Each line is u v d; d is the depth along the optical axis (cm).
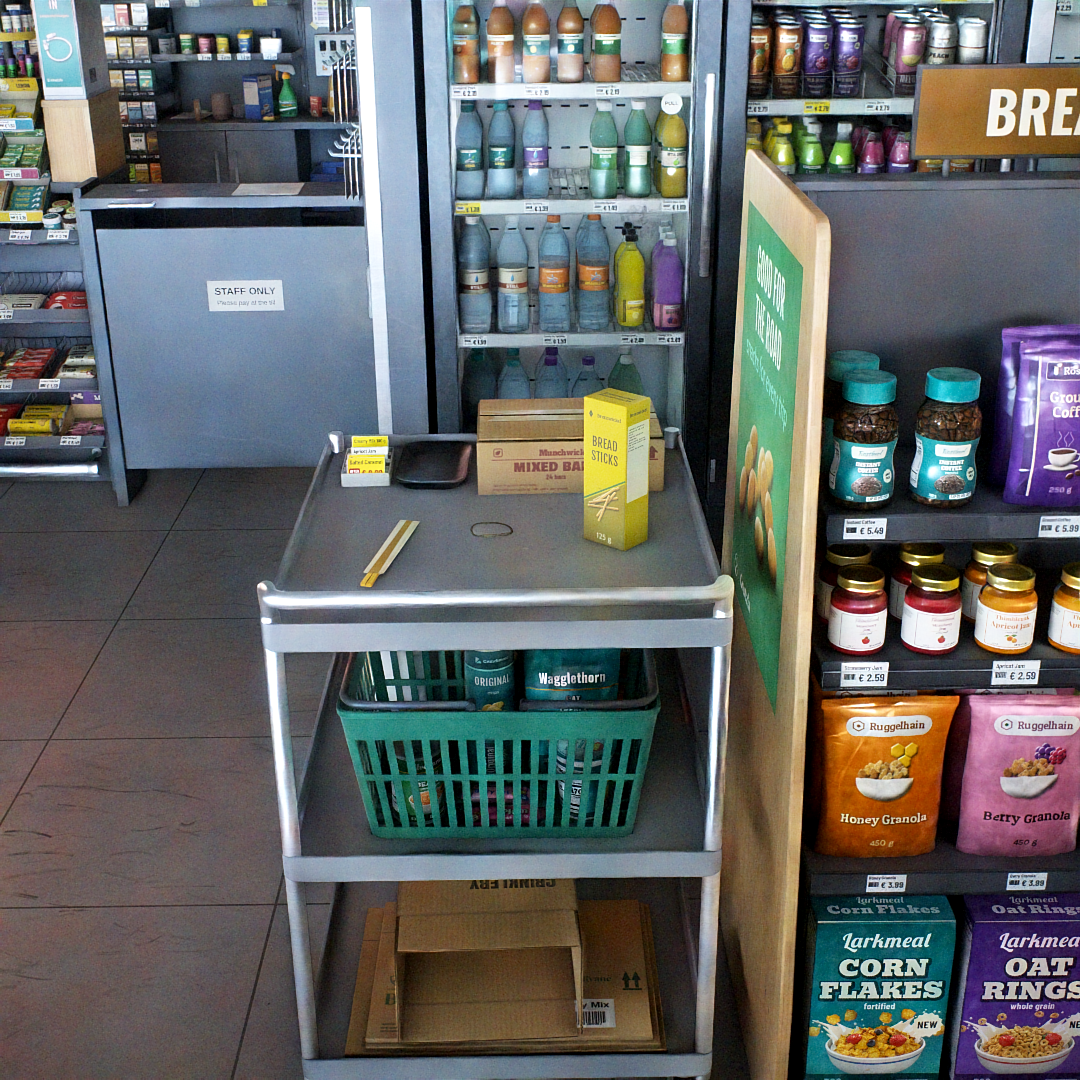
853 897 200.2
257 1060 232.1
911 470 184.3
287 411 441.6
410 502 223.7
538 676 210.9
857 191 189.9
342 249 422.4
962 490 181.1
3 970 252.6
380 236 337.8
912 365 199.3
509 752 213.5
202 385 438.1
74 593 394.0
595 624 180.9
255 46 665.9
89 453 468.7
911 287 195.0
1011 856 196.8
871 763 190.5
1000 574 184.6
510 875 195.7
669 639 181.9
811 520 176.4
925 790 192.3
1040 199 190.6
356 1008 220.0
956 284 194.9
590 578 197.4
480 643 181.8
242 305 428.5
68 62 428.5
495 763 194.7
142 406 440.5
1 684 347.3
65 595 392.9
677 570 199.6
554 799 209.7
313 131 680.0
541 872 195.5
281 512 446.4
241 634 370.5
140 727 328.2
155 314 429.4
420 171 339.2
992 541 180.7
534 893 215.8
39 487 468.0
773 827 201.0
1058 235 192.4
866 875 193.4
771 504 198.9
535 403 238.2
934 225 191.8
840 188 189.3
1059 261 193.8
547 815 199.4
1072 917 195.9
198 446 445.7
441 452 243.0
